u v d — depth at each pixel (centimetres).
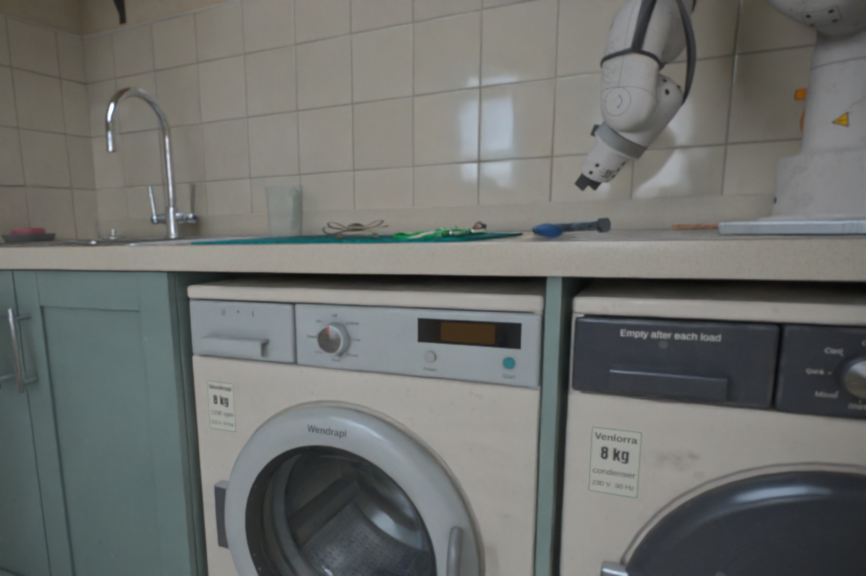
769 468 71.8
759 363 69.3
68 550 131.2
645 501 78.1
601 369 77.3
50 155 175.0
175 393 108.1
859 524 64.3
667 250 67.1
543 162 128.7
